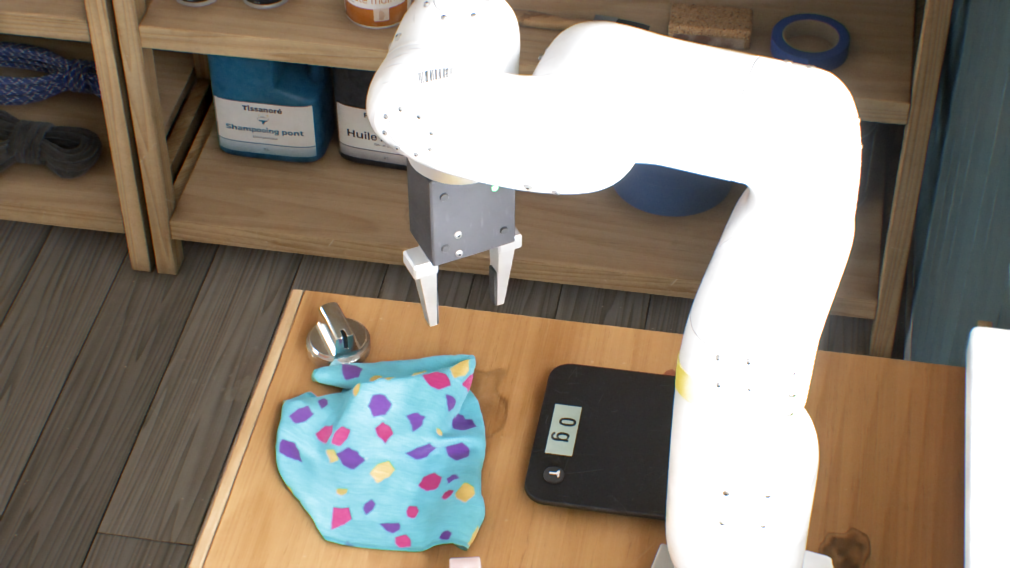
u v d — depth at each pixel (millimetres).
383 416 1749
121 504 2911
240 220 3196
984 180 2205
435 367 1820
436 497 1715
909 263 3237
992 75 2259
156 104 3068
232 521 1705
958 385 1821
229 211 3212
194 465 2967
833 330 3173
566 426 1760
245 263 3299
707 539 1290
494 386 1823
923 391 1815
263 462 1756
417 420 1747
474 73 1205
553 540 1688
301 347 1863
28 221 3253
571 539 1689
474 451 1752
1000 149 2083
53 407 3059
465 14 1243
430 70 1210
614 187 3244
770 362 1183
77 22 2955
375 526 1699
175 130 3405
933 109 2790
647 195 3173
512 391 1818
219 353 3143
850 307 3065
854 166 1213
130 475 2953
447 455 1751
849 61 2864
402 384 1764
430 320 1418
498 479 1739
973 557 1224
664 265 3110
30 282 3268
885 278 3013
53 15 2960
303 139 3263
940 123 2945
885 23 2933
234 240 3200
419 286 1398
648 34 1236
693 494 1270
